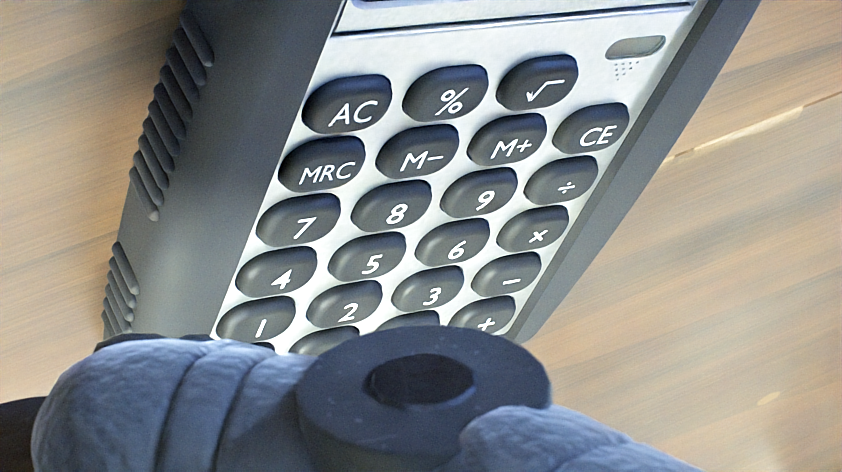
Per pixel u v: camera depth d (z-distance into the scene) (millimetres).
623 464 125
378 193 231
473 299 270
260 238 227
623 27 227
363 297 250
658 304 337
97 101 213
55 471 142
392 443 130
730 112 287
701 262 330
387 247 242
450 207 241
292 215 224
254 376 141
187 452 138
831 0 272
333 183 222
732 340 369
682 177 298
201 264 223
